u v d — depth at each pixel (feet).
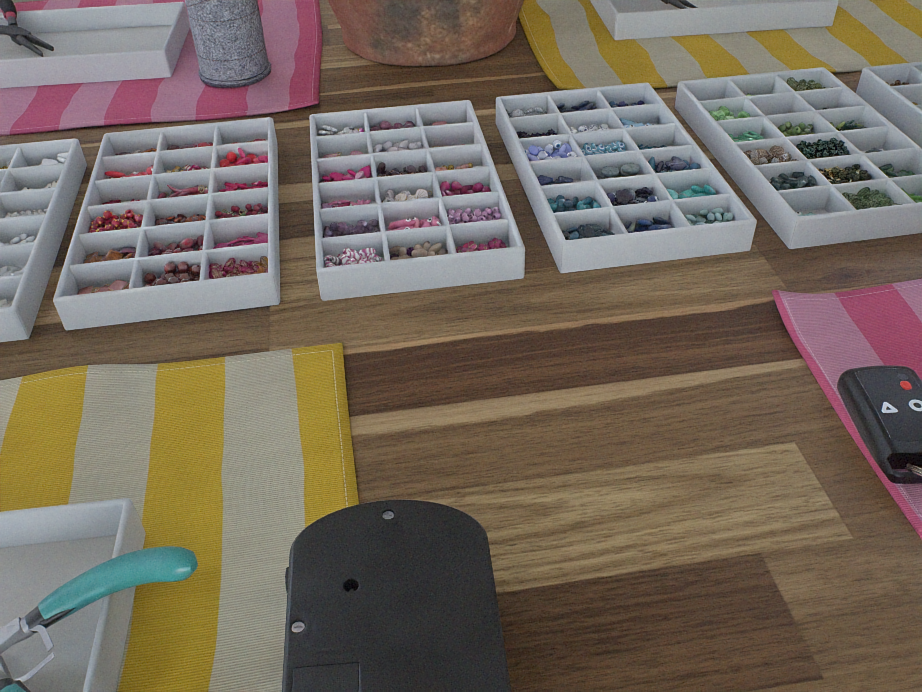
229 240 1.866
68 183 2.004
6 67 2.488
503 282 1.759
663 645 1.145
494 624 1.020
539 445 1.419
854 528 1.280
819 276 1.749
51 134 2.303
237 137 2.193
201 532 1.298
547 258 1.819
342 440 1.430
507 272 1.748
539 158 2.041
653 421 1.454
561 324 1.653
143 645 1.159
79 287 1.749
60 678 1.112
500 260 1.727
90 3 3.040
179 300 1.672
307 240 1.892
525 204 1.982
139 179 1.981
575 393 1.510
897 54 2.546
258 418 1.475
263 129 2.191
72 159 2.055
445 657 0.987
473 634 1.010
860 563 1.233
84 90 2.501
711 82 2.294
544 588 1.215
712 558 1.246
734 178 2.029
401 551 1.097
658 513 1.309
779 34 2.692
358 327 1.661
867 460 1.378
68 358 1.612
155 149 2.151
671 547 1.262
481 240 1.828
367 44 2.578
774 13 2.685
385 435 1.445
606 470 1.375
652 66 2.522
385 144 2.110
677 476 1.363
